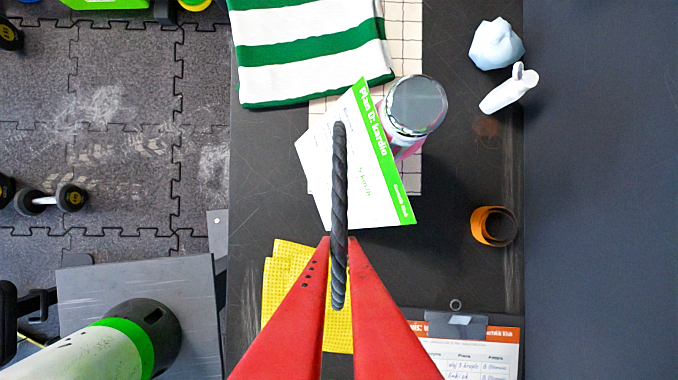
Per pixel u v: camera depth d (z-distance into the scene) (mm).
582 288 349
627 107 297
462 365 446
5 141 1335
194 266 538
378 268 450
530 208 443
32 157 1337
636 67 289
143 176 1348
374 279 110
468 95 461
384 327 83
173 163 1354
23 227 1328
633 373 288
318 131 370
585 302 344
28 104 1342
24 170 1334
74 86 1350
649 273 275
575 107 362
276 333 79
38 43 1350
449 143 458
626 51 299
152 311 509
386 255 451
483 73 463
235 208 447
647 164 278
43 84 1346
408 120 233
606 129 320
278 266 442
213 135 1362
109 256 1335
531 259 439
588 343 339
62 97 1347
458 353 447
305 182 450
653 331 271
